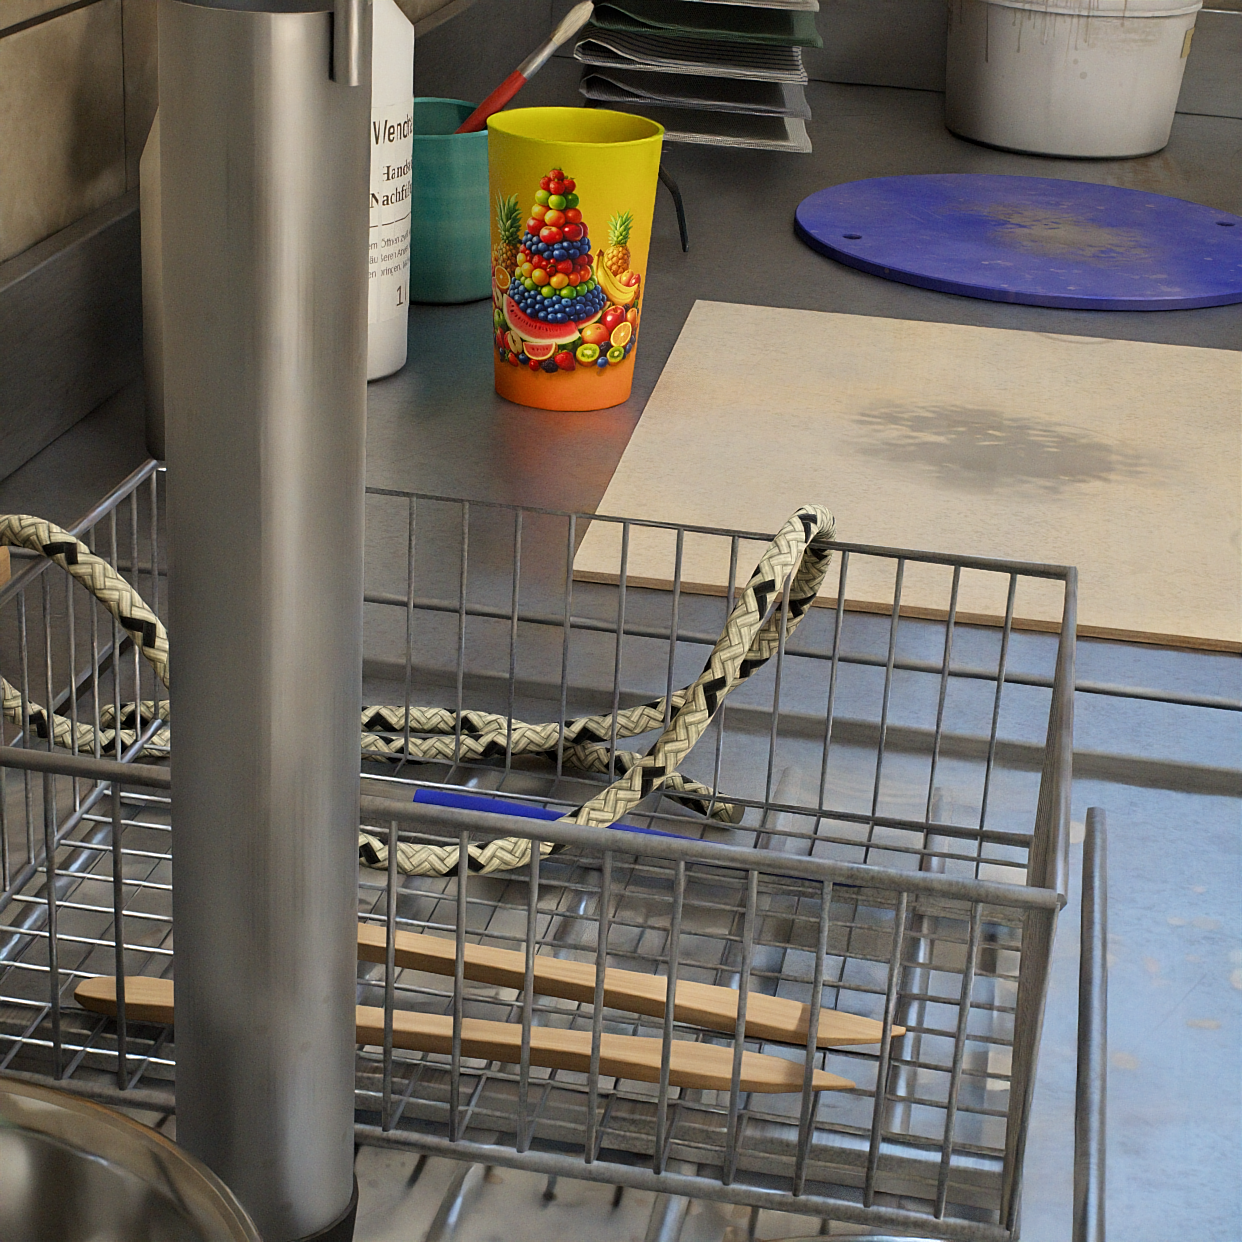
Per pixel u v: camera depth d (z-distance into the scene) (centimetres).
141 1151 49.3
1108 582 96.1
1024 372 121.9
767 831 74.5
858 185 157.0
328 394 46.4
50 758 56.5
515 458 107.1
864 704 85.6
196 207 44.8
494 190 111.3
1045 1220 60.1
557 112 115.1
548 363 112.6
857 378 119.3
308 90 43.9
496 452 107.7
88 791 77.9
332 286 45.7
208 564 47.4
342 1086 53.1
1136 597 94.8
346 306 46.1
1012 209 153.2
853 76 193.5
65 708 89.9
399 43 110.6
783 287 136.1
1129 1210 60.6
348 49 43.6
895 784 81.6
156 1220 48.9
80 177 109.3
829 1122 60.4
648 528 98.7
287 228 44.7
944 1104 61.5
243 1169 52.6
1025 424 114.1
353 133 45.0
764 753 83.2
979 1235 56.6
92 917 70.7
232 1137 52.3
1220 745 84.1
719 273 138.1
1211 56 188.1
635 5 171.1
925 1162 59.5
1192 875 76.9
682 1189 57.6
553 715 85.0
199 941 50.8
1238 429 115.3
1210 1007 69.7
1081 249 144.7
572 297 111.1
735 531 72.8
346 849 50.9
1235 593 95.8
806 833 78.0
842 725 84.5
